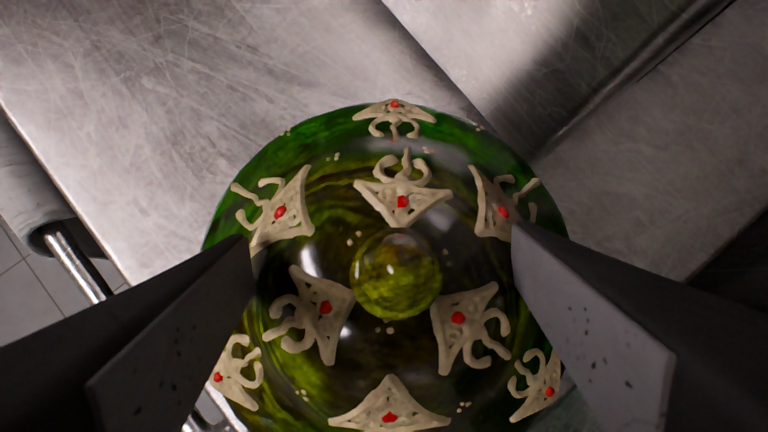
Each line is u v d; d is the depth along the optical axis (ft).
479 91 0.780
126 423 0.200
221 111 0.874
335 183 0.401
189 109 0.873
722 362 0.170
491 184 0.436
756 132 0.905
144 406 0.215
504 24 0.606
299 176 0.434
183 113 0.871
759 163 0.894
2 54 0.879
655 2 0.410
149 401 0.220
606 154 0.886
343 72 0.897
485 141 0.501
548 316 0.315
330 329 0.363
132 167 0.850
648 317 0.210
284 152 0.486
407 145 0.446
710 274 1.070
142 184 0.845
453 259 0.373
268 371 0.418
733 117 0.909
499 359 0.397
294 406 0.421
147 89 0.877
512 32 0.603
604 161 0.884
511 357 0.412
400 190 0.386
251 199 0.468
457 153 0.466
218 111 0.874
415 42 0.913
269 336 0.390
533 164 0.878
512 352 0.410
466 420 0.424
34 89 0.869
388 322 0.360
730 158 0.894
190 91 0.879
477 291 0.372
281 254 0.390
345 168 0.411
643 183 0.879
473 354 0.377
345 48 0.906
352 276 0.337
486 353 0.383
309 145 0.480
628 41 0.461
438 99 0.894
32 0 0.900
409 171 0.400
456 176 0.415
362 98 0.889
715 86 0.919
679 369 0.182
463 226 0.385
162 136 0.862
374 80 0.896
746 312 0.207
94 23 0.896
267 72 0.891
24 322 3.607
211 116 0.872
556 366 0.461
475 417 0.428
